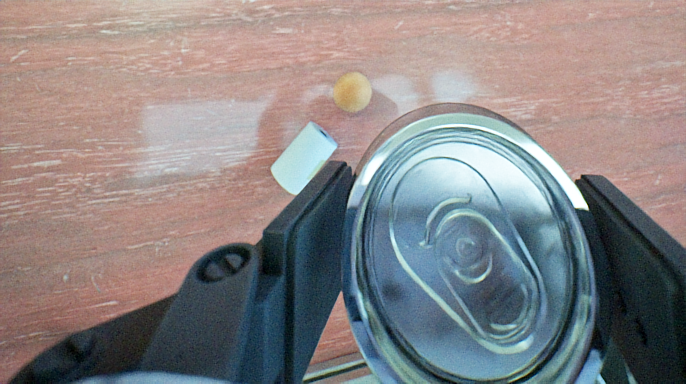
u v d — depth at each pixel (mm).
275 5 371
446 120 77
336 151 338
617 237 63
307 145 300
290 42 362
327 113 347
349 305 65
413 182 77
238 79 342
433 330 66
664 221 379
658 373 52
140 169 304
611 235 66
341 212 87
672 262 50
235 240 301
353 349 294
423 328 66
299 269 62
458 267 69
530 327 64
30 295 266
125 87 321
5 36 316
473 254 69
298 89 349
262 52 354
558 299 65
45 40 321
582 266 65
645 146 402
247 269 55
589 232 65
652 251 55
